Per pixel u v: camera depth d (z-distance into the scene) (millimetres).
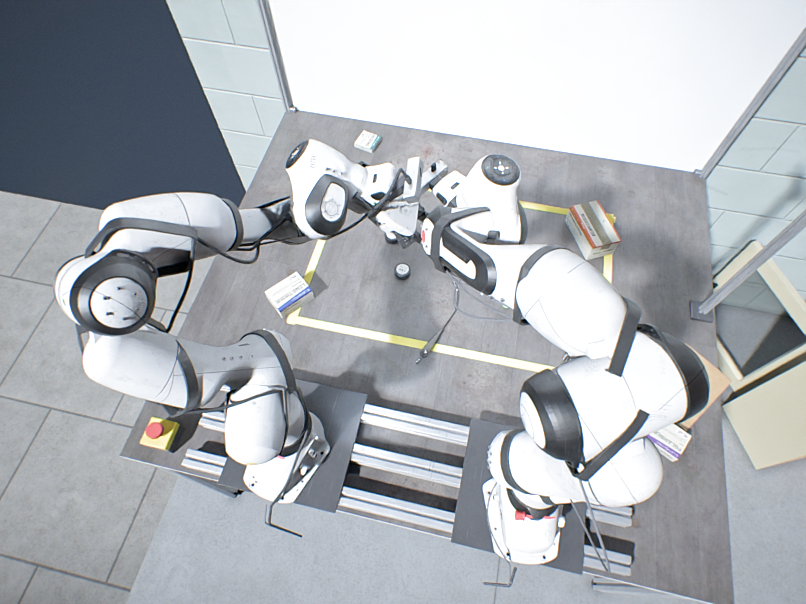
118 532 2082
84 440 2262
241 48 1733
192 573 1875
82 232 2807
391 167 984
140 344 757
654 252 1548
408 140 1780
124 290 670
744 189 1779
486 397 1336
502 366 1377
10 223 2841
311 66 1677
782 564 1871
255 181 1697
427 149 1759
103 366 729
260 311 1464
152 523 2097
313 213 912
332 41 1577
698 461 1253
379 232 1593
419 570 1873
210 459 1227
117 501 2139
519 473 828
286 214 944
